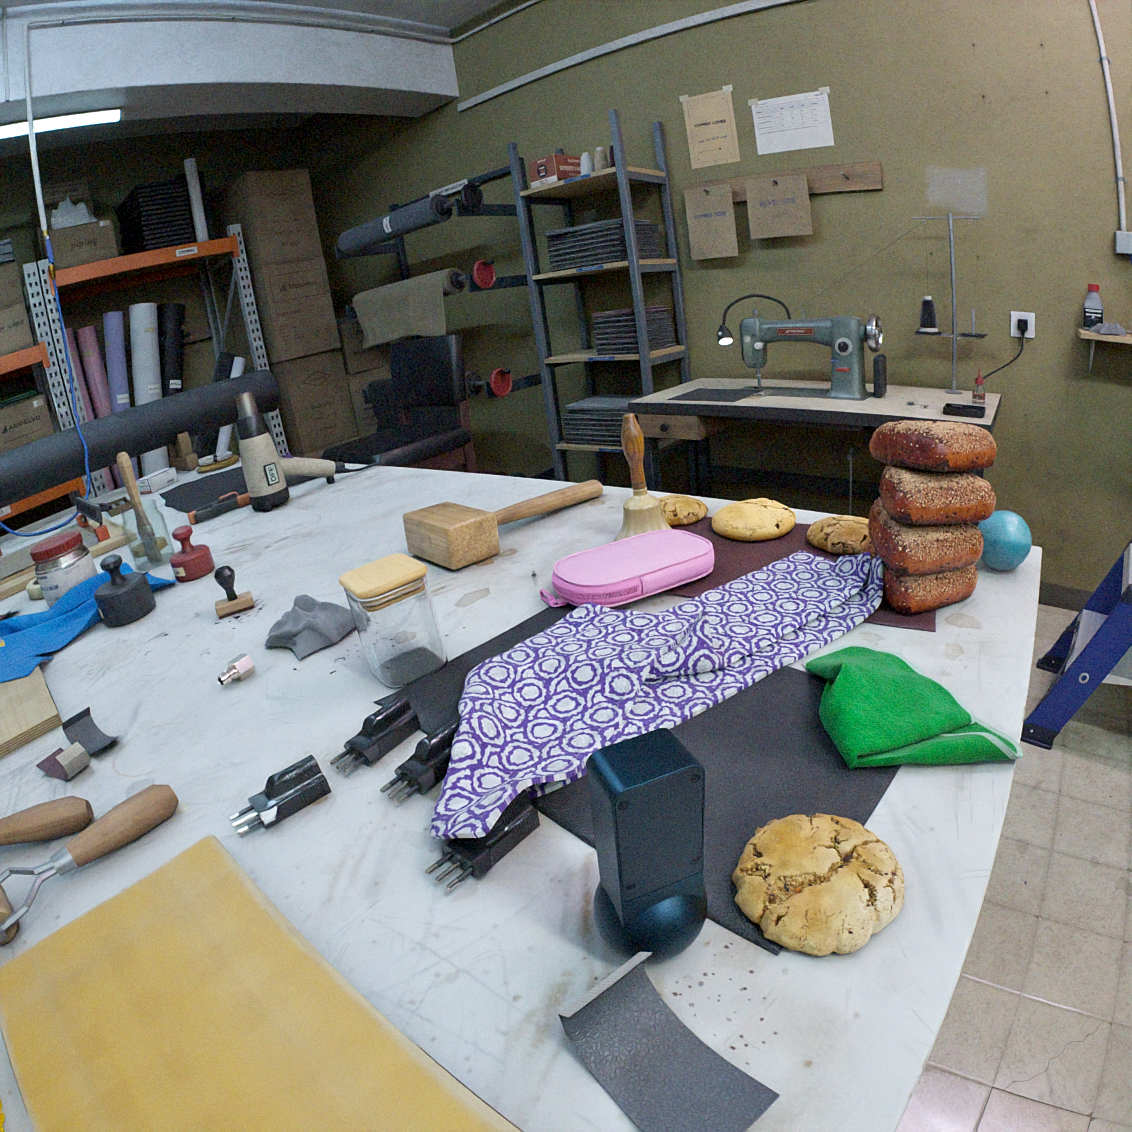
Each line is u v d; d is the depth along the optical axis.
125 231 2.831
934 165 1.630
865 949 0.270
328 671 0.611
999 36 1.261
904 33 1.454
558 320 2.943
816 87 1.746
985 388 1.848
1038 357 1.679
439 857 0.378
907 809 0.347
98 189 2.779
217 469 1.821
